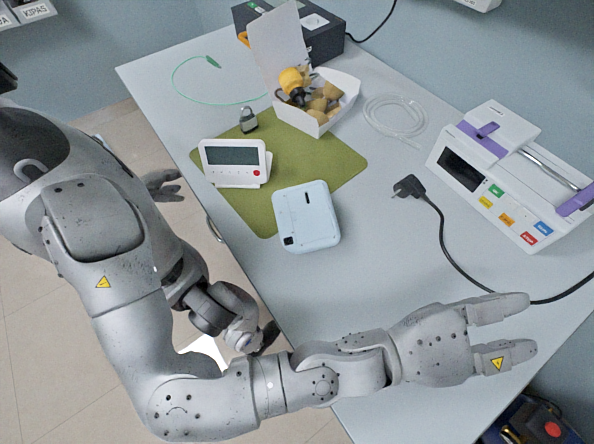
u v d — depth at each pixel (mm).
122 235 272
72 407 1145
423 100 733
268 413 277
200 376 278
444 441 379
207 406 264
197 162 649
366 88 767
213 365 311
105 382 1186
